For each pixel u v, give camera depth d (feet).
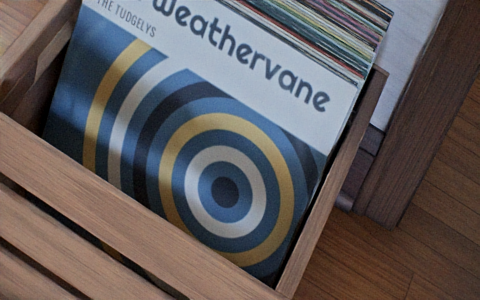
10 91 3.393
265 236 3.703
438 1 3.803
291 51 3.436
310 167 3.555
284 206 3.638
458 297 4.370
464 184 4.800
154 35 3.580
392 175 4.306
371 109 3.664
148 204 3.818
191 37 3.538
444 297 4.348
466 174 4.845
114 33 3.628
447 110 4.000
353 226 4.444
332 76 3.419
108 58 3.669
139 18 3.577
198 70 3.571
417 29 3.913
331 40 3.504
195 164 3.698
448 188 4.753
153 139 3.719
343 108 3.443
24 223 3.402
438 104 4.004
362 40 3.547
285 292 3.074
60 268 3.450
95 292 3.436
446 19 3.753
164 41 3.576
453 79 3.908
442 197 4.706
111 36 3.636
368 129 4.258
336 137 3.487
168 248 3.138
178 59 3.581
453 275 4.438
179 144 3.692
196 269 3.135
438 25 3.787
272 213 3.662
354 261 4.328
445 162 4.852
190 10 3.505
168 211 3.800
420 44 3.945
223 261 3.078
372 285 4.277
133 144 3.754
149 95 3.665
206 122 3.627
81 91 3.751
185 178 3.730
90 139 3.807
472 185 4.812
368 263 4.343
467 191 4.778
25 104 3.600
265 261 3.737
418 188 4.695
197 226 3.781
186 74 3.591
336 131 3.479
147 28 3.580
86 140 3.814
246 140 3.600
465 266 4.490
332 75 3.417
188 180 3.729
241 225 3.720
